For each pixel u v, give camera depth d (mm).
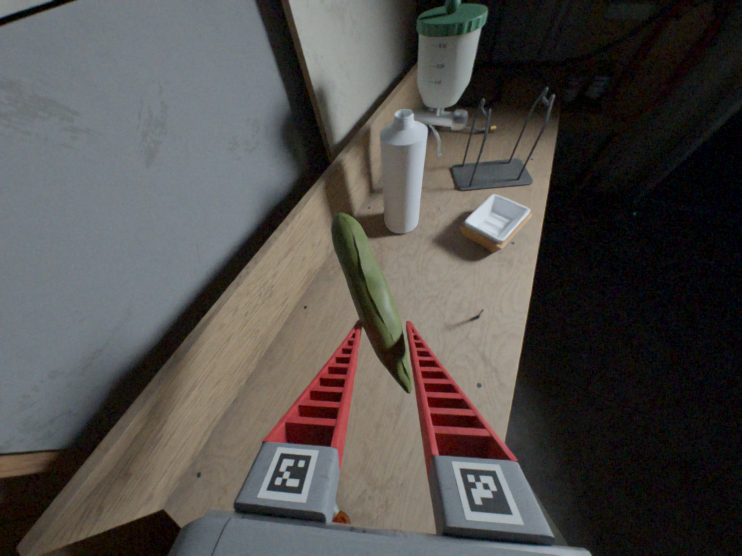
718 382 1008
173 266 381
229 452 375
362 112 623
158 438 303
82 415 332
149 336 382
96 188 274
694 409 974
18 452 293
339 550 65
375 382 399
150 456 300
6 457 284
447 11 343
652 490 871
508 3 1159
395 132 382
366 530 77
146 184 315
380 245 551
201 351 320
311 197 428
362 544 66
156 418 291
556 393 1076
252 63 386
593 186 1643
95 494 253
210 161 379
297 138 528
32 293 255
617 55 969
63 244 264
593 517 858
